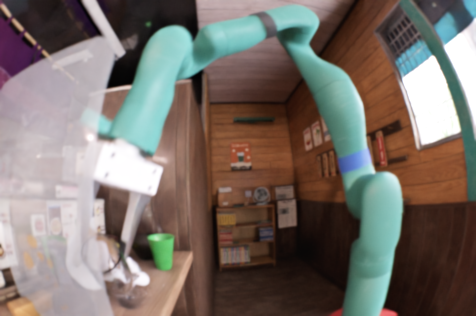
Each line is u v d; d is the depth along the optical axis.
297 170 2.596
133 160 0.216
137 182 0.224
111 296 0.260
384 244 0.203
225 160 2.713
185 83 0.808
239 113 2.877
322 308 1.034
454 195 0.380
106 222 0.657
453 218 0.356
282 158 2.761
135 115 0.212
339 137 0.305
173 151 0.739
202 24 1.338
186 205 0.698
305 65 0.343
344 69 1.343
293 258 2.352
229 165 2.700
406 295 0.497
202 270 0.899
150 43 0.232
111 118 0.756
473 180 0.254
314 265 1.866
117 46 1.361
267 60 1.877
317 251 1.860
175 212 0.688
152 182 0.249
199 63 0.308
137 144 0.210
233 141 2.778
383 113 0.965
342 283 1.245
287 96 2.734
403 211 0.745
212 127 2.808
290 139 2.830
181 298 0.606
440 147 0.503
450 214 0.384
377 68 0.942
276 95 2.705
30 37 0.603
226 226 2.276
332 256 1.532
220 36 0.273
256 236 2.491
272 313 1.126
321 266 1.709
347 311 0.209
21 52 0.566
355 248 0.243
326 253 1.657
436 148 0.533
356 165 0.298
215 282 1.813
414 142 0.705
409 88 0.724
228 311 1.217
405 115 0.762
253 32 0.294
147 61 0.230
